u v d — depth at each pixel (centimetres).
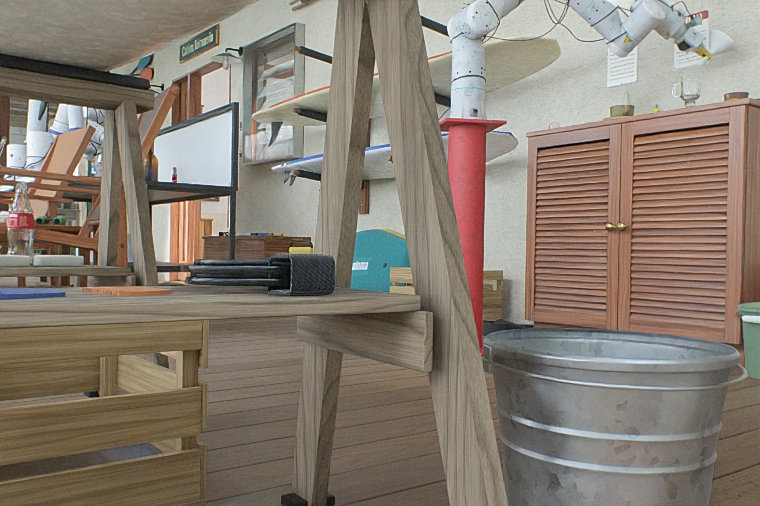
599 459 72.3
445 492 107.3
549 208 298.0
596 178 280.3
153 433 94.7
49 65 142.1
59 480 87.7
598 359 70.4
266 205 583.4
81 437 89.2
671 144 255.1
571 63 343.2
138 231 147.2
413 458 124.3
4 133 821.7
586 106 336.1
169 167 632.4
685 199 251.4
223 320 354.1
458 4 405.7
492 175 383.5
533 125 361.4
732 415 163.2
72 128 482.9
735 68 281.1
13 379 119.6
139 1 104.2
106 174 160.6
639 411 70.8
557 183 294.7
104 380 126.2
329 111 89.8
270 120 497.6
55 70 142.8
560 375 72.8
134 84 153.0
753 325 211.7
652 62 309.4
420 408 163.9
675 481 72.5
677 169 254.2
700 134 246.5
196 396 98.3
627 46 271.3
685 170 251.4
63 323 53.4
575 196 287.4
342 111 87.2
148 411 94.2
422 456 125.7
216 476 112.9
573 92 342.1
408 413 158.7
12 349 84.3
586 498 73.1
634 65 315.8
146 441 94.2
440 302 73.0
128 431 92.7
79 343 88.8
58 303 54.9
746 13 278.1
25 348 85.1
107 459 116.0
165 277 758.3
